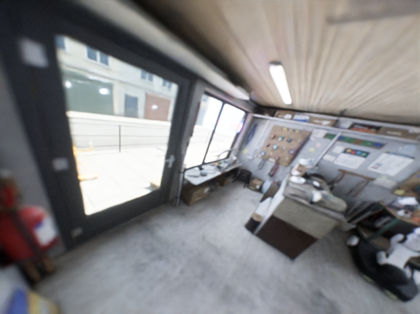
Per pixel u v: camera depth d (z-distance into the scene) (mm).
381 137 1815
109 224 1316
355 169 2082
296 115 2199
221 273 1180
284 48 706
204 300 983
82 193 960
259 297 1070
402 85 819
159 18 684
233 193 2566
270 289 1140
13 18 463
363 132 1776
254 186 2797
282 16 517
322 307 1093
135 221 1511
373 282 1374
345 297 1202
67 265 1013
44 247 661
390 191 1917
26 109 581
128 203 1351
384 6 406
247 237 1622
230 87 1315
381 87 897
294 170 2077
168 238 1396
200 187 2007
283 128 2527
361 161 2025
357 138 1995
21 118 583
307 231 1284
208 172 2098
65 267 1000
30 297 601
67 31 563
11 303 490
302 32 574
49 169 743
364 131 1796
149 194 1537
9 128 576
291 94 1473
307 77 987
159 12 582
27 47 512
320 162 2321
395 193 1882
